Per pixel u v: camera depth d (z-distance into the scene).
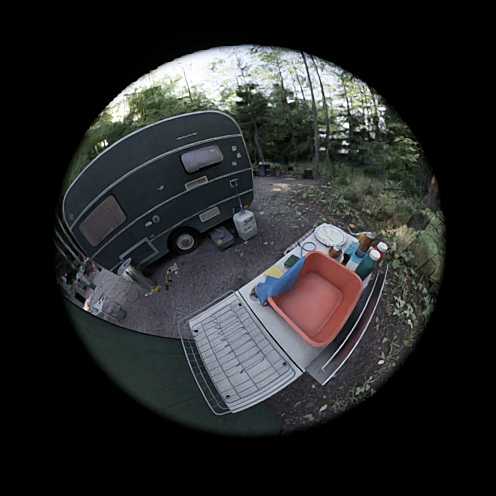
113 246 1.169
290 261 0.636
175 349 0.392
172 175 1.364
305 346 0.325
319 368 0.184
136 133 0.710
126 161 0.836
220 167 1.719
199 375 0.366
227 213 2.255
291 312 0.450
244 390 0.216
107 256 1.127
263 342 0.378
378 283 0.263
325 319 0.380
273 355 0.328
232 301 0.556
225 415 0.177
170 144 1.101
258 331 0.419
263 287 0.488
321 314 0.402
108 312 1.164
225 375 0.271
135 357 0.174
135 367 0.139
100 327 0.123
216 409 0.200
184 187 1.564
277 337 0.383
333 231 0.763
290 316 0.437
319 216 2.286
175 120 0.923
